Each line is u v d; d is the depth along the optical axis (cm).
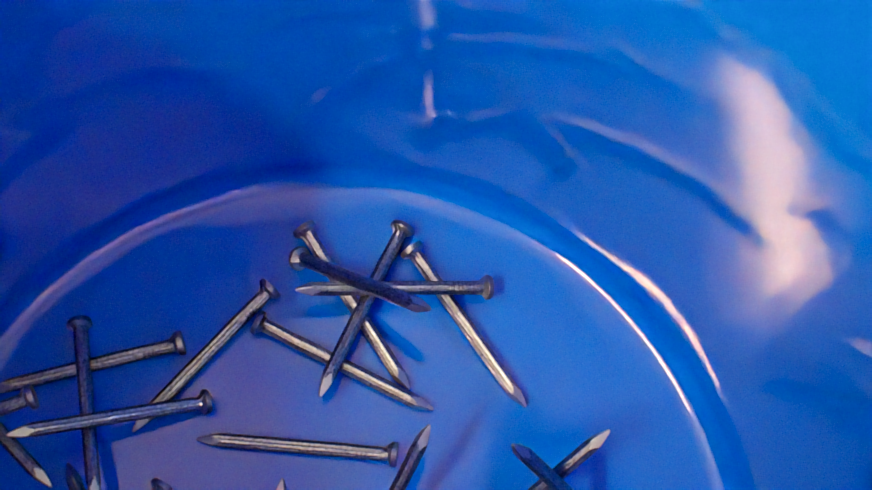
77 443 42.4
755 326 36.8
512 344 43.2
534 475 42.4
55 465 42.2
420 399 42.4
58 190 39.7
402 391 42.4
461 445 42.5
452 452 42.5
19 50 33.1
